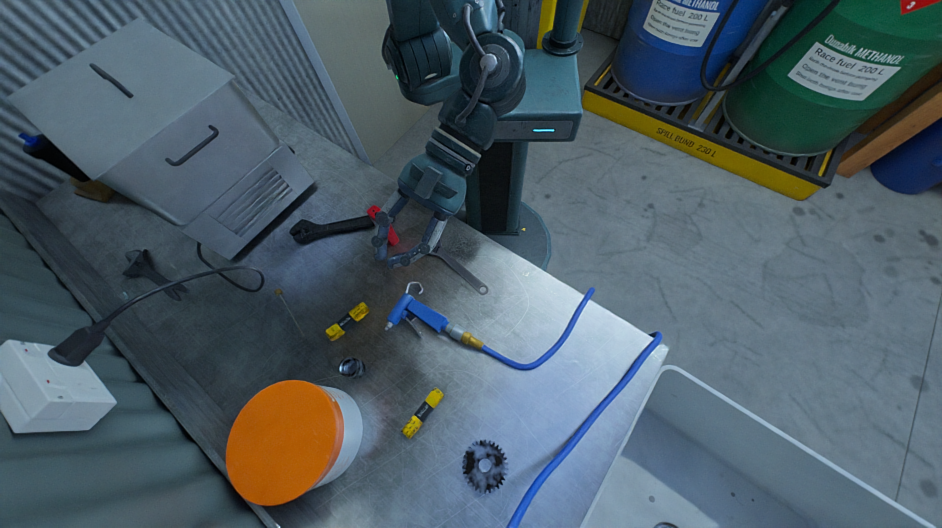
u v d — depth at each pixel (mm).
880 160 1775
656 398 846
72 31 828
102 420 466
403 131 2121
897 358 1436
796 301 1561
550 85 701
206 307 758
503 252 767
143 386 588
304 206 856
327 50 1439
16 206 821
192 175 629
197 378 693
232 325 736
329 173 896
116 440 471
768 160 1705
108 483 407
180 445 525
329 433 517
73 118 579
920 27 1151
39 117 586
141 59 636
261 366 695
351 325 712
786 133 1618
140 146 543
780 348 1482
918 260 1604
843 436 1333
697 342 1514
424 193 351
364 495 590
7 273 599
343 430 551
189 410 590
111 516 364
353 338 707
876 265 1607
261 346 713
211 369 699
